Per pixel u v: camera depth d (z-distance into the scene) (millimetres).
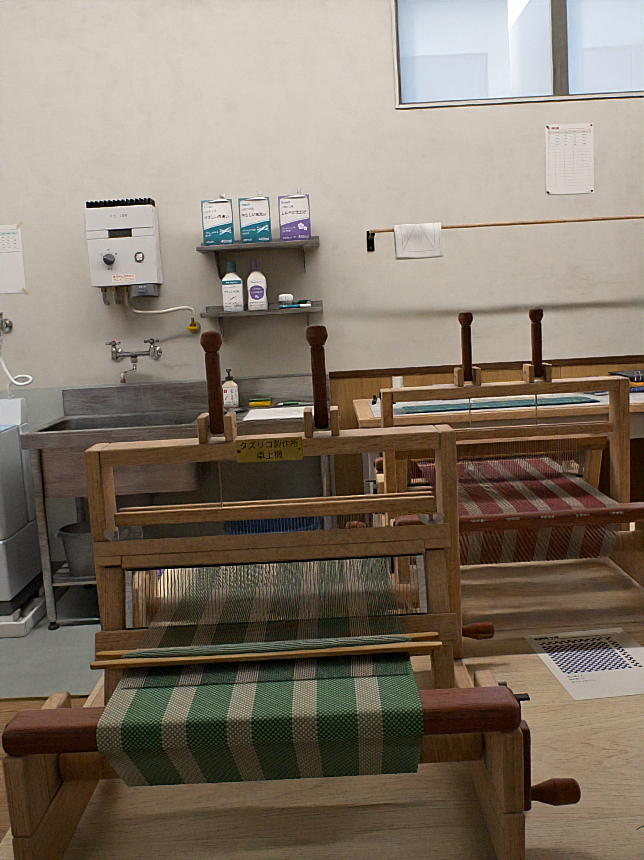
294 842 782
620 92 3685
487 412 3115
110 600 917
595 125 3657
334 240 3727
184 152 3674
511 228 3720
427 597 921
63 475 3311
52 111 3649
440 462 959
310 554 911
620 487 1452
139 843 792
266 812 832
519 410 3120
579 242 3728
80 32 3602
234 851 773
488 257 3738
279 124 3657
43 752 674
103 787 892
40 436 3245
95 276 3620
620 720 971
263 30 3602
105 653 785
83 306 3769
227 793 869
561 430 1450
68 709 705
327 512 974
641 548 1335
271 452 952
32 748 672
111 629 911
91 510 962
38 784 706
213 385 962
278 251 3734
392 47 3611
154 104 3645
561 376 3812
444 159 3678
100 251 3605
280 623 868
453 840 771
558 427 1449
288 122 3656
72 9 3589
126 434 3242
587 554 1321
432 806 826
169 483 3315
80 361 3803
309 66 3623
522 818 681
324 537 915
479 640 1228
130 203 3638
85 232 3723
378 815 817
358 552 911
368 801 841
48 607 3369
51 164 3681
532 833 774
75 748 673
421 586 916
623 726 957
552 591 1414
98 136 3664
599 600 1360
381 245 3730
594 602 1352
